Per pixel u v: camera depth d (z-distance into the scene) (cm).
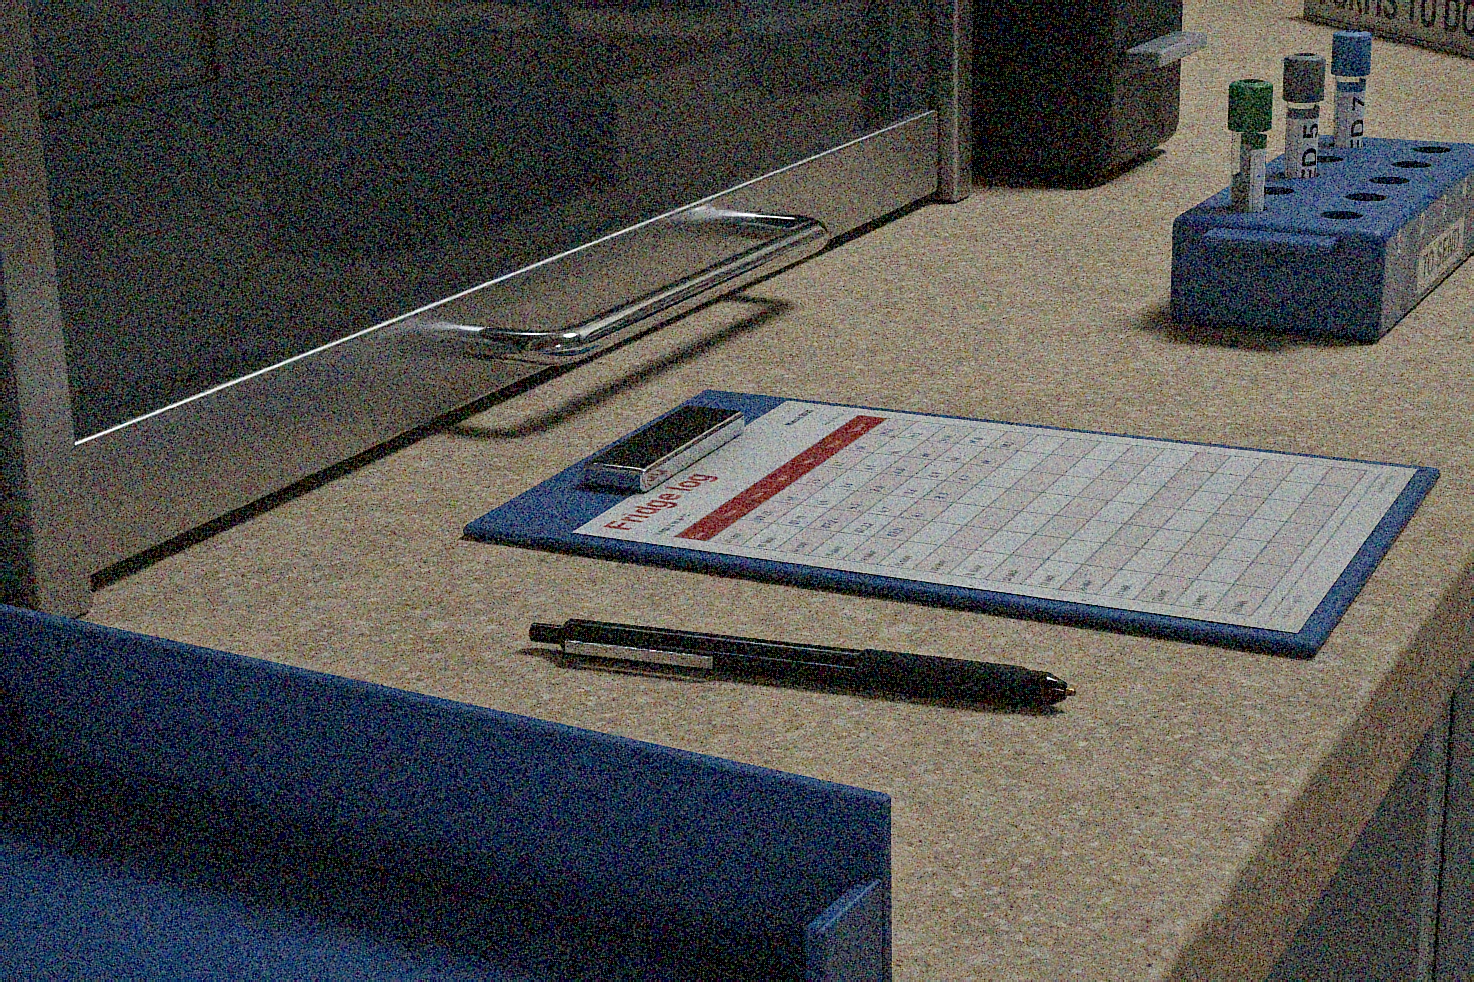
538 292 87.3
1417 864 94.8
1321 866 58.2
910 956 48.4
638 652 62.5
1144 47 120.1
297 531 74.0
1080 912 50.0
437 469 79.5
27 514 65.3
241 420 73.6
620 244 91.9
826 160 106.3
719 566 69.3
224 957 48.2
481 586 69.0
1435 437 80.0
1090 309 97.3
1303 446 79.5
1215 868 51.6
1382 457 78.2
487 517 73.5
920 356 91.2
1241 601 65.2
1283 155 104.4
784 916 46.5
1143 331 93.9
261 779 52.5
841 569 68.3
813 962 43.5
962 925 49.6
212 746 53.0
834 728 59.0
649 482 75.2
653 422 82.5
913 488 75.0
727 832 46.6
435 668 63.3
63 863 52.3
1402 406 83.5
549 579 69.4
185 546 72.9
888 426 81.3
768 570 68.7
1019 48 119.4
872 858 45.1
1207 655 62.8
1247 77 151.7
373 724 50.4
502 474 78.8
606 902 48.6
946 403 85.2
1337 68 105.0
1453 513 72.8
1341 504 72.5
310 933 49.1
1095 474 75.8
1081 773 56.3
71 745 55.2
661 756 46.9
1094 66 118.0
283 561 71.4
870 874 45.2
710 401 84.8
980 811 54.5
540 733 48.2
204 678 52.5
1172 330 93.9
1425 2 161.0
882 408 83.4
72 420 66.1
